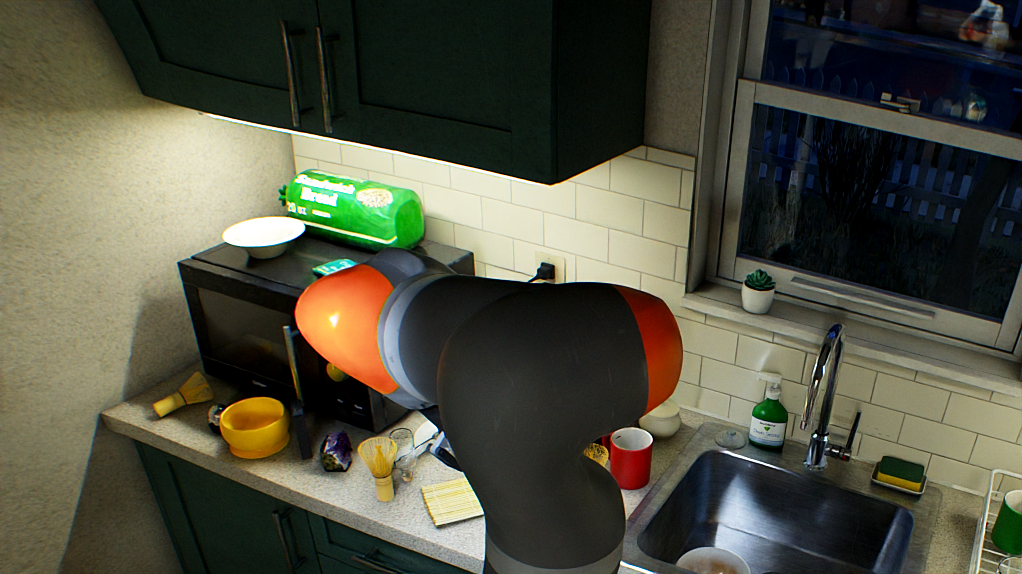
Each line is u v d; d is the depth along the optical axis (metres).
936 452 1.664
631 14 1.321
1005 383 1.519
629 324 0.662
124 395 1.525
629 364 0.658
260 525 1.580
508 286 0.761
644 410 0.699
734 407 1.759
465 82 1.211
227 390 1.608
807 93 1.463
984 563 1.504
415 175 1.698
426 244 1.669
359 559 1.439
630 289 0.702
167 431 1.472
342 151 1.721
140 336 1.524
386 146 1.305
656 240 1.606
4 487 1.389
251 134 1.635
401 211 1.561
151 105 1.423
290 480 1.416
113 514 1.572
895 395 1.623
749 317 1.607
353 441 1.534
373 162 1.712
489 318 0.619
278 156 1.725
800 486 1.662
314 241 1.616
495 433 0.616
